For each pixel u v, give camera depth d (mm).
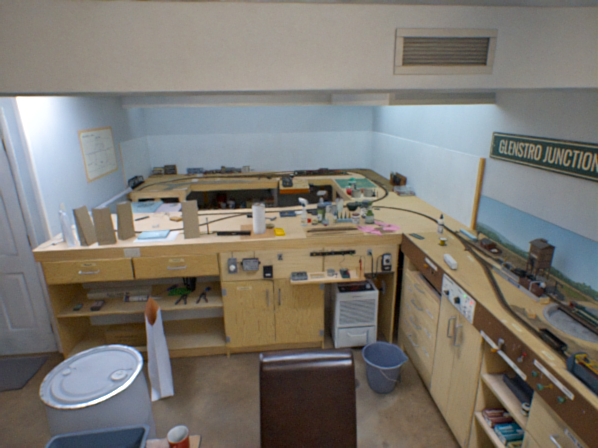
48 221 2895
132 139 4847
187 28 978
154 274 2825
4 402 2694
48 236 2908
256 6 978
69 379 1848
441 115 3508
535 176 2322
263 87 1043
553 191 2182
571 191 2053
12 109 2610
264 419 1550
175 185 4833
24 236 2897
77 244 2806
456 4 1025
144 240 2859
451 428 2299
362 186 4631
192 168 5607
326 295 4140
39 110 2854
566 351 1534
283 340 3131
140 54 985
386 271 3047
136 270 2800
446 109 3407
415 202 3866
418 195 4067
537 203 2315
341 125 5711
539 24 1068
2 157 2702
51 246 2772
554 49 1094
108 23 955
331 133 5712
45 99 2940
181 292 3203
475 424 2087
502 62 1090
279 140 5662
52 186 2983
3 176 2744
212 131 5539
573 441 1355
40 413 2593
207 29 983
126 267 2784
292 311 3053
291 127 5642
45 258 2714
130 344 3092
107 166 4026
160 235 2908
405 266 3003
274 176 5334
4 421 2530
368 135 5730
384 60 1054
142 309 2948
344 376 1552
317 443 1571
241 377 2910
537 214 2319
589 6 1065
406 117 4364
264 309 3020
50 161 2970
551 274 2213
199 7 966
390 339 3268
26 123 2691
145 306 2991
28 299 3072
